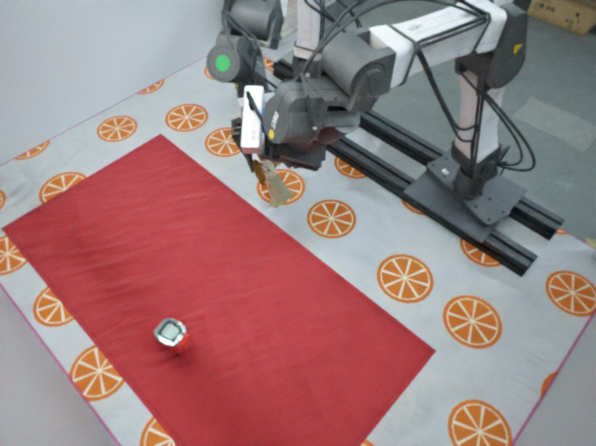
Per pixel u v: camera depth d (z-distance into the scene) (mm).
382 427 755
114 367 813
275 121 562
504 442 742
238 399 780
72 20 1045
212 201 1045
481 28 594
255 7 728
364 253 962
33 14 979
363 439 743
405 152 1132
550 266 944
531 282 921
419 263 948
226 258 952
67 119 1175
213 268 938
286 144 664
